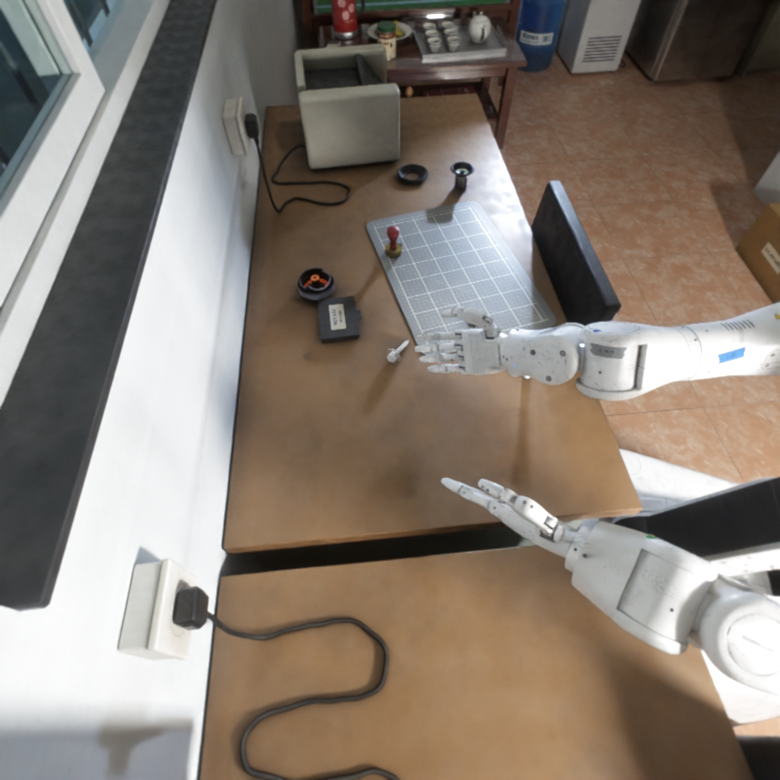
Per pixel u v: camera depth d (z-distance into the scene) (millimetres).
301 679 662
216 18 1033
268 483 823
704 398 1795
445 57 2395
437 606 711
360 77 1252
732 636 455
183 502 636
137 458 523
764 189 2425
